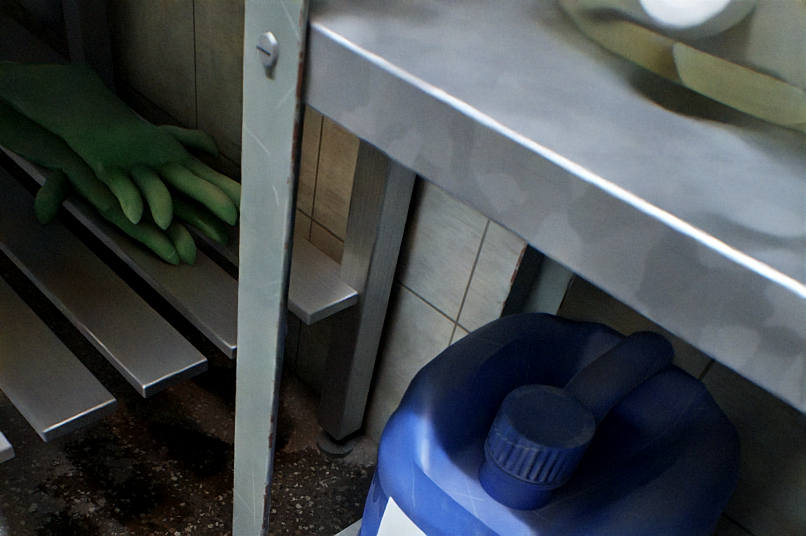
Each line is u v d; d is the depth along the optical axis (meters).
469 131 0.207
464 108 0.205
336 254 0.722
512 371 0.403
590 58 0.233
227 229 0.679
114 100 0.738
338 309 0.634
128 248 0.646
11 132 0.720
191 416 0.825
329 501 0.766
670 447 0.380
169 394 0.843
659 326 0.500
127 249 0.645
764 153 0.201
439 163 0.220
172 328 0.585
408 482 0.389
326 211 0.704
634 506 0.332
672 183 0.187
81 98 0.723
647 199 0.180
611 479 0.384
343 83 0.234
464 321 0.634
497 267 0.580
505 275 0.578
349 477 0.790
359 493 0.777
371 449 0.818
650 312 0.191
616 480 0.380
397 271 0.668
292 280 0.639
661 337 0.390
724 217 0.178
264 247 0.302
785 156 0.201
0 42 0.878
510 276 0.575
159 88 0.822
